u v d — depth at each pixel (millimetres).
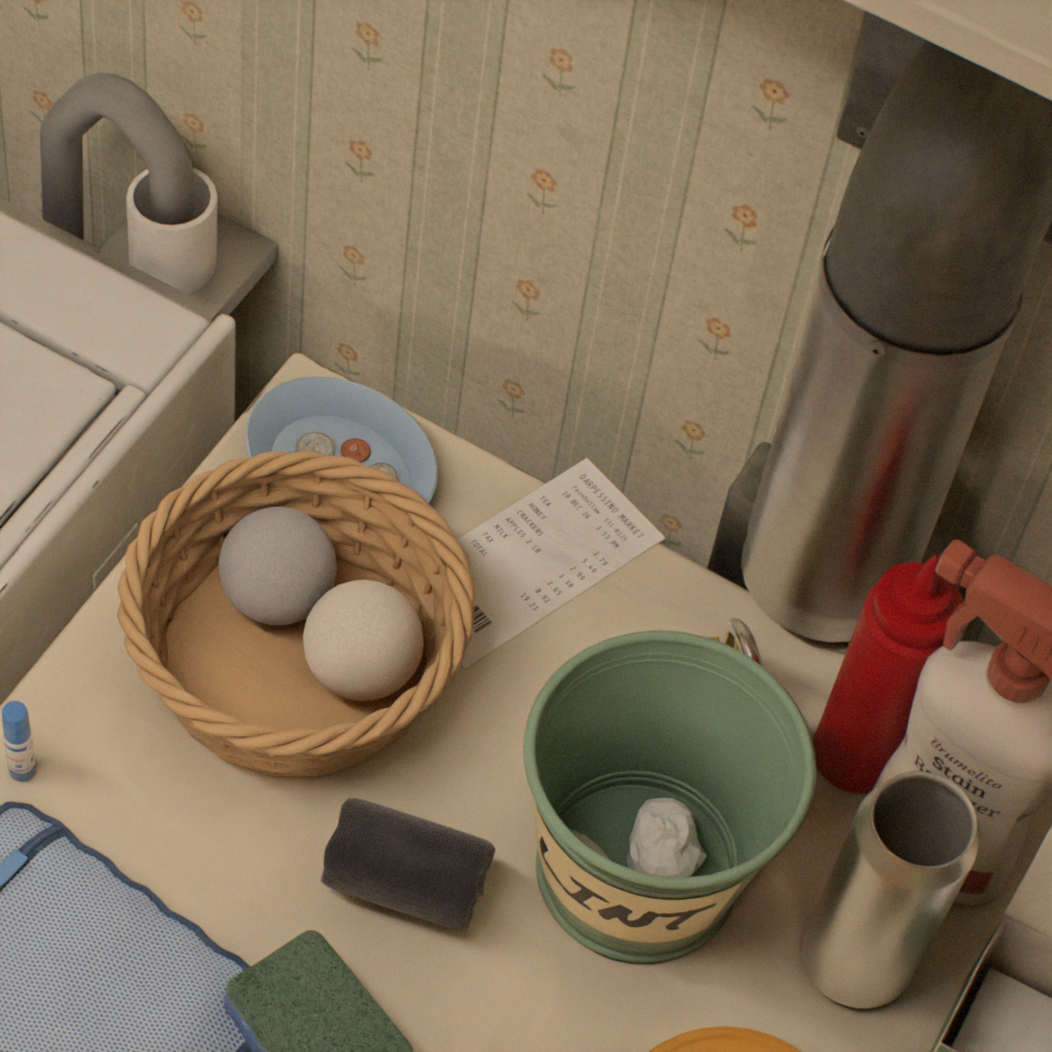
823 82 1380
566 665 1393
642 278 1590
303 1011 1396
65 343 1680
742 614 1575
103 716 1530
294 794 1504
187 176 1685
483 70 1533
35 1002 1415
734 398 1623
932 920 1342
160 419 1659
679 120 1468
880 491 1410
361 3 1550
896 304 1287
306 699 1531
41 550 1596
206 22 1648
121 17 1694
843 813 1502
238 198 1771
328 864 1431
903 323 1296
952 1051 1345
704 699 1433
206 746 1518
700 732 1453
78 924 1441
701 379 1629
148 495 1707
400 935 1457
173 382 1662
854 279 1302
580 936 1450
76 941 1433
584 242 1597
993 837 1406
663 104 1466
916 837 1387
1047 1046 1394
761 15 1370
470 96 1557
